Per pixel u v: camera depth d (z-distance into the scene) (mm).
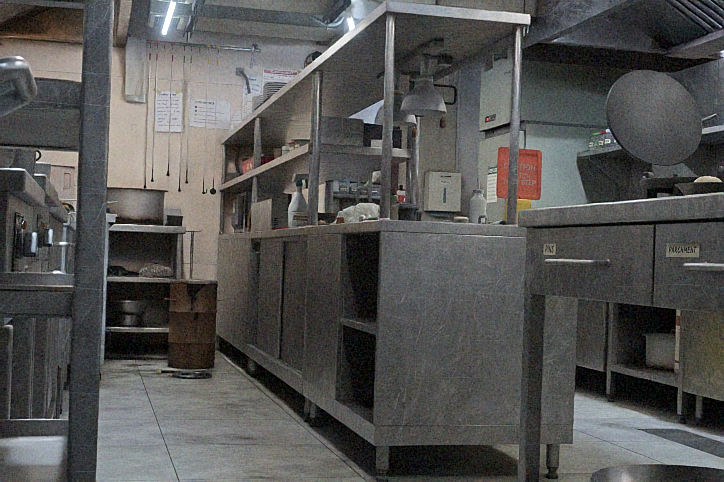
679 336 5225
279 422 4561
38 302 916
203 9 6920
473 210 4354
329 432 4351
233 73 7860
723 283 1650
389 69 3408
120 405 4887
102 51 905
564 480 3557
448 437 3441
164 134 7737
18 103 588
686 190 1801
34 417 2567
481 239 3466
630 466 2396
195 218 7793
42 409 2597
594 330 5803
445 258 3436
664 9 6173
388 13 3409
